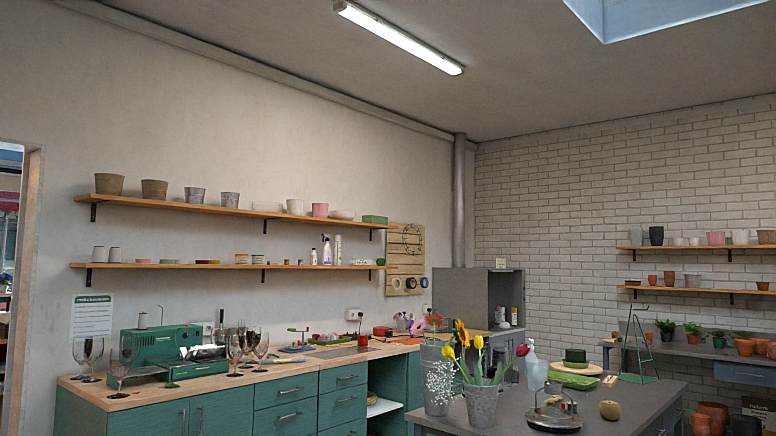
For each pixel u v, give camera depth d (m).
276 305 3.664
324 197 4.075
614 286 4.786
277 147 3.736
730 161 4.245
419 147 5.106
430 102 4.487
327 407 3.054
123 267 2.628
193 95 3.241
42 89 2.599
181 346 2.858
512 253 5.518
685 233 4.425
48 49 2.628
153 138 3.029
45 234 2.580
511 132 5.451
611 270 4.816
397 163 4.820
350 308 4.244
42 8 2.616
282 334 3.693
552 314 5.165
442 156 5.420
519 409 2.210
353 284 4.285
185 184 3.171
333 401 3.094
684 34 3.099
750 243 4.109
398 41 3.123
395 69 3.738
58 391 2.560
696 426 3.787
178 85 3.166
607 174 4.908
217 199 3.338
